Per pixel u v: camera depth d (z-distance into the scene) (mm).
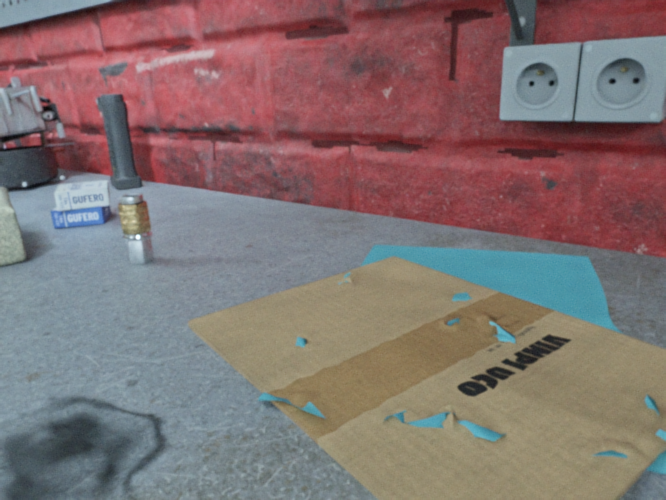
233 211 716
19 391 303
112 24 946
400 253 516
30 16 1074
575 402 267
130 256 514
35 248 582
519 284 427
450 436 245
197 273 485
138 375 315
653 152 486
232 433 259
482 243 538
